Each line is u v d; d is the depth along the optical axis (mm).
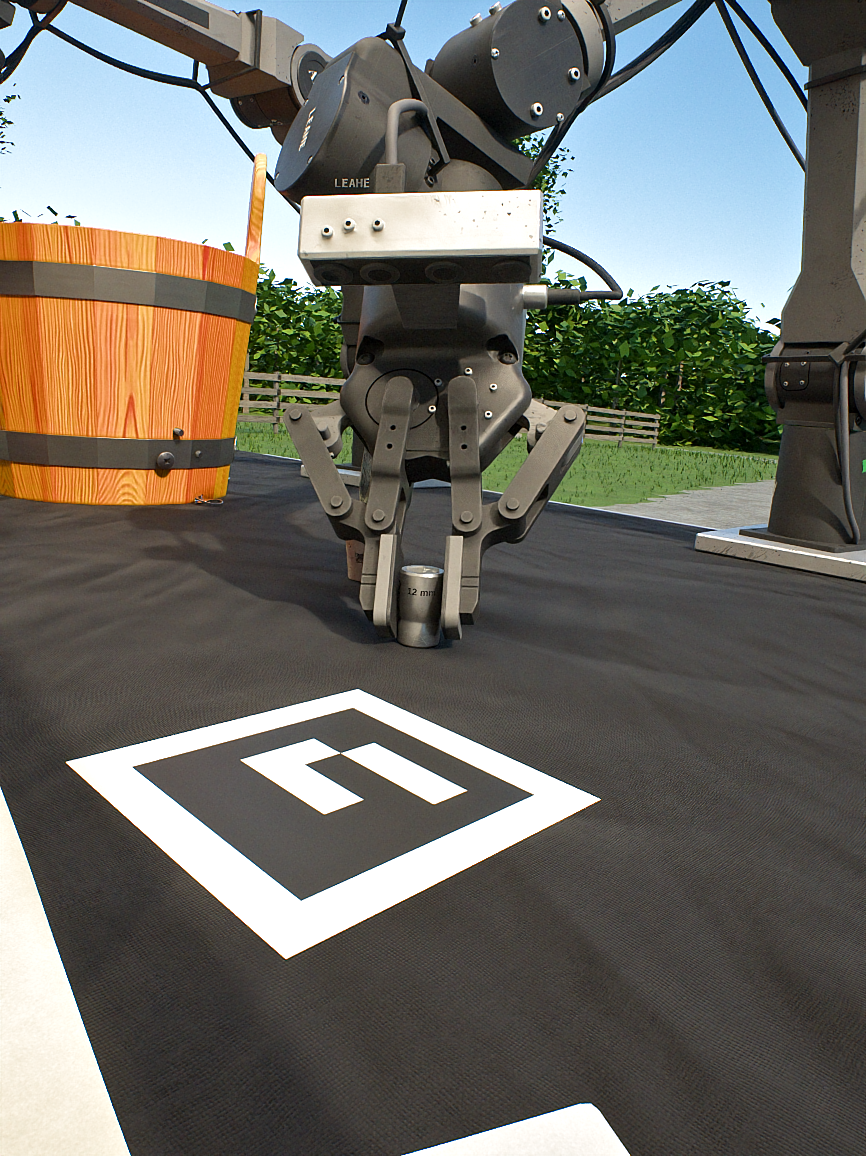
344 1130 111
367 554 333
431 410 349
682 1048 130
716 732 264
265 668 294
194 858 173
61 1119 108
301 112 372
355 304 867
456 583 320
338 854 178
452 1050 126
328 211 302
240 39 657
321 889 165
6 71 560
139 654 298
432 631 330
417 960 146
